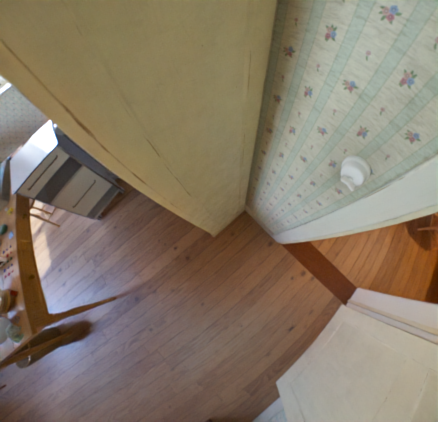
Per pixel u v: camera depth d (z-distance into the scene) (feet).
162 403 1.816
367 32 0.459
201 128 1.003
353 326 2.390
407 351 1.133
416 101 0.468
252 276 3.747
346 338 2.241
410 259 3.777
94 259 3.483
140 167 0.798
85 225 3.920
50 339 1.817
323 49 0.670
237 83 0.932
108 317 2.767
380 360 1.331
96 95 0.400
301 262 3.935
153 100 0.617
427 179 0.554
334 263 3.899
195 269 3.751
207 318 3.156
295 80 0.946
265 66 0.956
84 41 0.267
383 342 1.553
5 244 1.335
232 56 0.744
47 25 0.175
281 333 3.011
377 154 0.793
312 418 1.137
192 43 0.546
